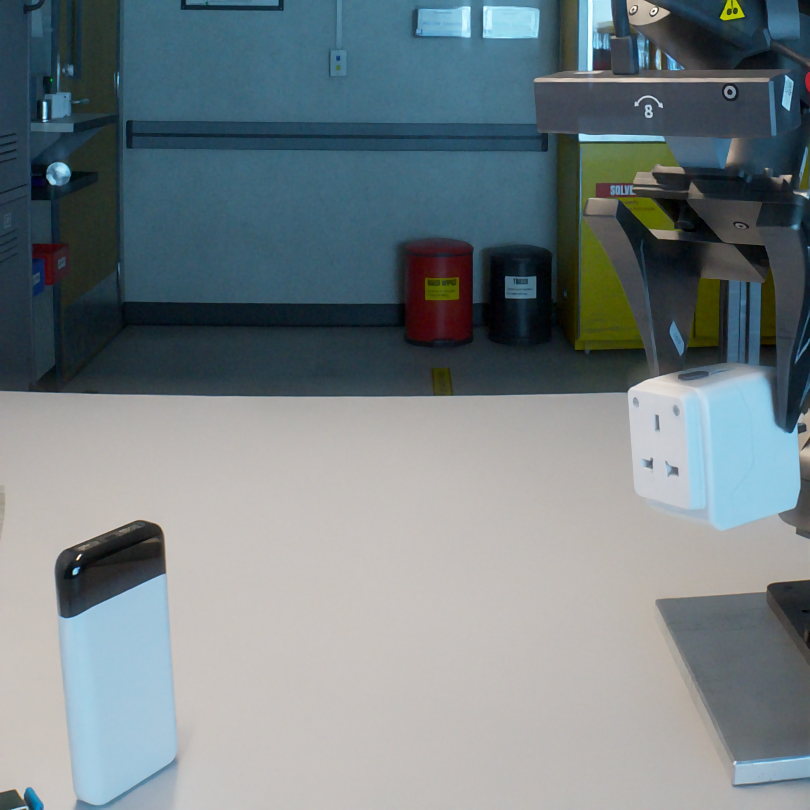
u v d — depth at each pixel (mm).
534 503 1065
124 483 1073
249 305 5479
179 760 628
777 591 820
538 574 911
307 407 1346
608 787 620
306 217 5516
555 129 600
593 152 5007
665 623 797
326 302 5525
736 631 780
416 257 5192
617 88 578
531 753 655
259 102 5491
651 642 797
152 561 617
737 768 618
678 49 636
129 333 5235
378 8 5558
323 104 5527
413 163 5575
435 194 5587
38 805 504
